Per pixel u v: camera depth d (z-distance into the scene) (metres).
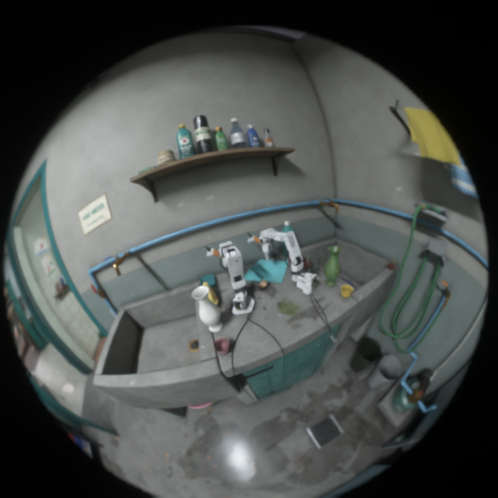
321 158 0.783
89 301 0.667
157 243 0.727
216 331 0.527
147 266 0.755
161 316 0.855
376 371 0.583
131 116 0.327
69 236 0.456
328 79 0.293
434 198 0.232
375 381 0.561
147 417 0.630
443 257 0.242
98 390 0.693
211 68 0.276
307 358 0.619
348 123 0.493
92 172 0.389
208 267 0.889
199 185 0.673
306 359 0.621
